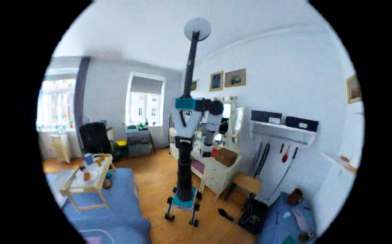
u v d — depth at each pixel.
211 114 0.486
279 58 0.488
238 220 0.510
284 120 0.586
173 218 0.509
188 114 1.815
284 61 0.455
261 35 0.517
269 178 0.663
